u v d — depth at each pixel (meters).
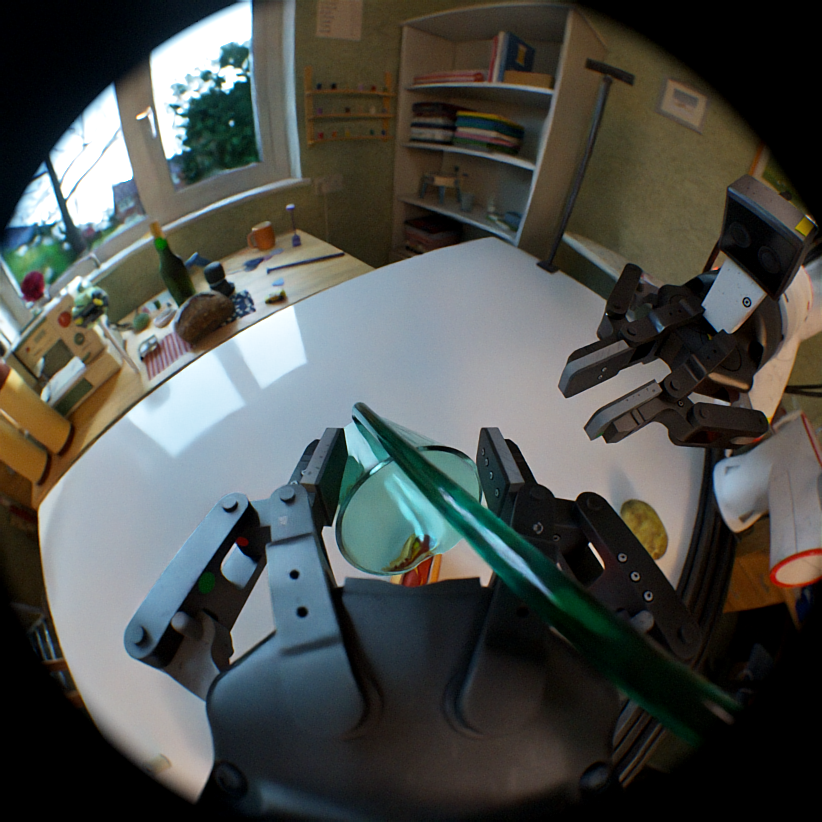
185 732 0.095
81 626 0.116
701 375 0.077
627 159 0.539
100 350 0.405
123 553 0.213
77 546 0.186
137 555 0.219
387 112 0.774
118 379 0.458
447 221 1.346
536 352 0.473
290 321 0.477
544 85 0.387
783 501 0.120
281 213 0.927
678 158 0.372
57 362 0.469
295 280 0.685
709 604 0.183
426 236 1.302
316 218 1.064
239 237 0.874
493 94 0.577
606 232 0.835
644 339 0.097
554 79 0.353
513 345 0.477
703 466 0.355
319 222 1.092
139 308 0.640
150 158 0.398
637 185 0.587
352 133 0.801
